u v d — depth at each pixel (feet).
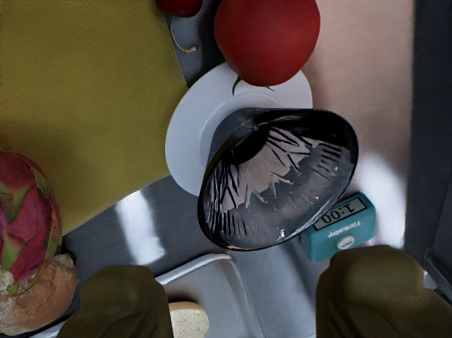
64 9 0.888
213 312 1.876
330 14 1.053
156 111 1.109
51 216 0.937
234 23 0.850
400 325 0.274
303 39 0.849
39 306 1.236
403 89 1.281
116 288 0.329
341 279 0.301
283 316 2.077
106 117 1.085
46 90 0.999
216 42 0.934
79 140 1.110
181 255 1.547
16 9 0.865
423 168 1.565
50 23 0.901
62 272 1.255
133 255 1.478
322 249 1.586
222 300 1.827
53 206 0.947
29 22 0.889
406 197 1.661
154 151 1.193
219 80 1.024
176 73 1.052
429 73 1.263
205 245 1.543
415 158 1.515
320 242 1.551
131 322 0.319
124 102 1.069
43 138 1.081
